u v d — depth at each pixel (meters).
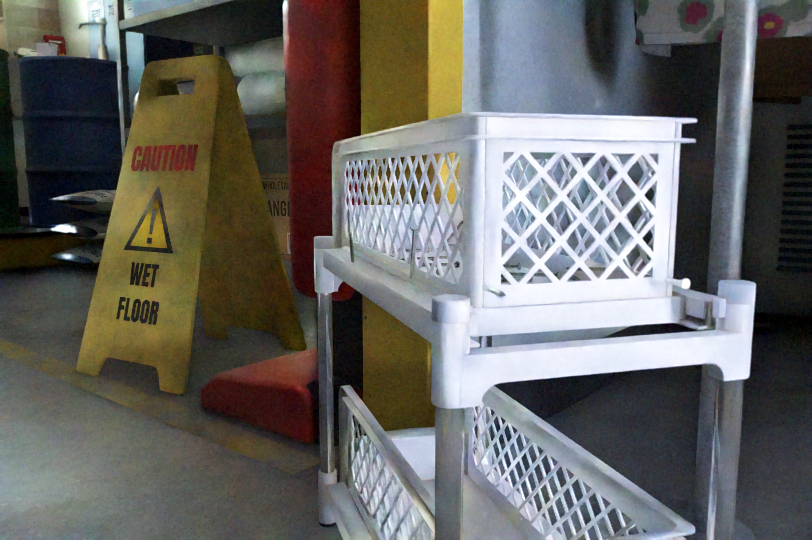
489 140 0.395
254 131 2.305
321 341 0.742
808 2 0.898
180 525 0.774
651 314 0.438
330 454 0.760
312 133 0.983
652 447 0.995
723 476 0.436
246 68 2.869
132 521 0.783
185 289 1.254
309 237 1.010
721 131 0.691
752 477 0.897
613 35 1.178
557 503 0.826
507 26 0.926
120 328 1.321
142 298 1.304
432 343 0.373
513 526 0.689
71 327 1.774
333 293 1.000
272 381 1.034
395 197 0.547
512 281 0.411
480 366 0.372
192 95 1.319
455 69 0.836
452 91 0.836
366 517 0.685
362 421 0.675
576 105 1.098
